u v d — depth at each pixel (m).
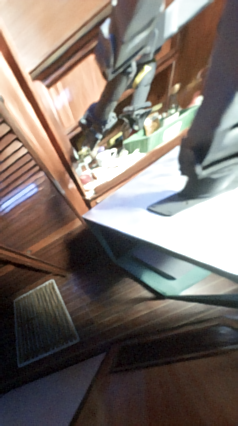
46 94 0.311
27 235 0.604
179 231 0.216
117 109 0.805
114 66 0.229
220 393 0.234
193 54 0.518
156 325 0.697
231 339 0.397
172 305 0.719
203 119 0.154
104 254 1.195
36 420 0.381
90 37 0.428
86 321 0.889
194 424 0.199
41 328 1.024
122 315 0.806
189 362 0.348
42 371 0.823
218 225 0.192
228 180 0.192
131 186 0.380
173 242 0.209
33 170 0.385
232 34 0.108
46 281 1.343
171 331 0.616
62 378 0.613
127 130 0.647
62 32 0.362
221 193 0.214
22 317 1.190
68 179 0.461
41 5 0.310
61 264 1.019
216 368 0.296
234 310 0.598
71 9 0.336
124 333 0.743
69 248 0.856
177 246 0.202
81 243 0.860
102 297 0.942
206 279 0.719
